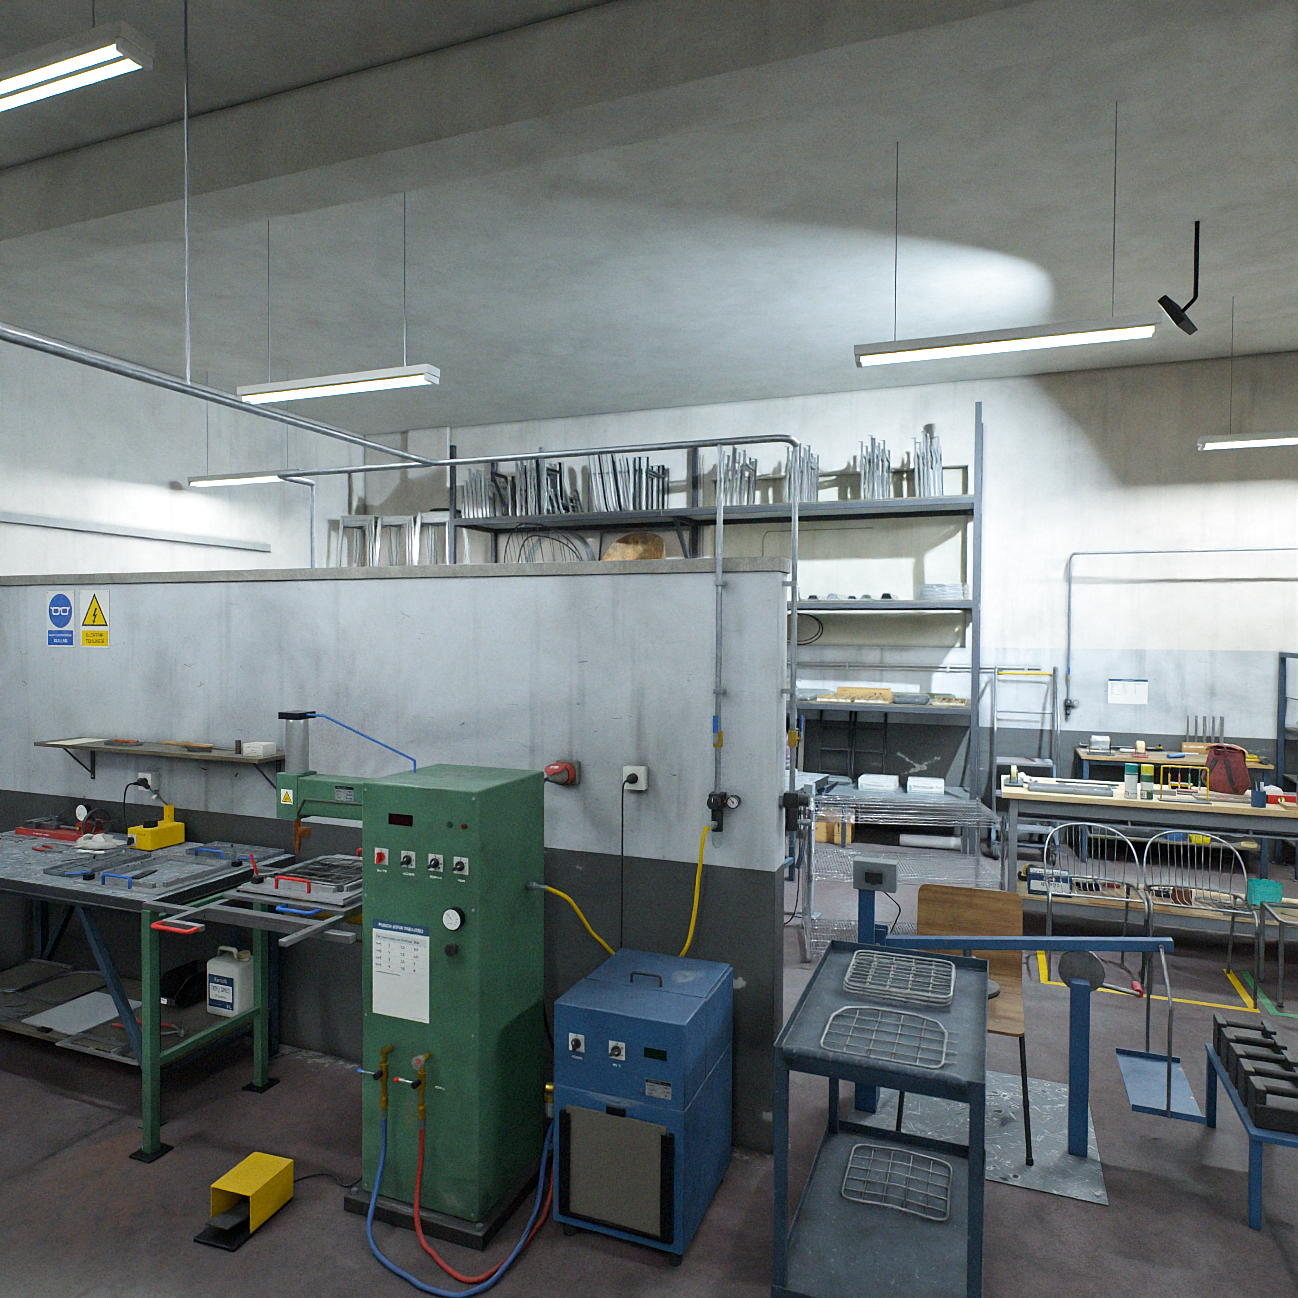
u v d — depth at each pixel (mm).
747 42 3032
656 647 3269
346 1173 3019
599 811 3365
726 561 3155
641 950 3313
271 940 3809
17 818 4564
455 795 2691
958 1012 2530
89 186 4192
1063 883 5394
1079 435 7690
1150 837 7082
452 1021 2710
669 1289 2497
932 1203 2638
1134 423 7536
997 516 7942
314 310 6350
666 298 6078
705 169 4377
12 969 4224
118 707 4284
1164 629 7483
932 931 3647
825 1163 2833
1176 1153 3166
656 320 6511
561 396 8645
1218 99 3777
